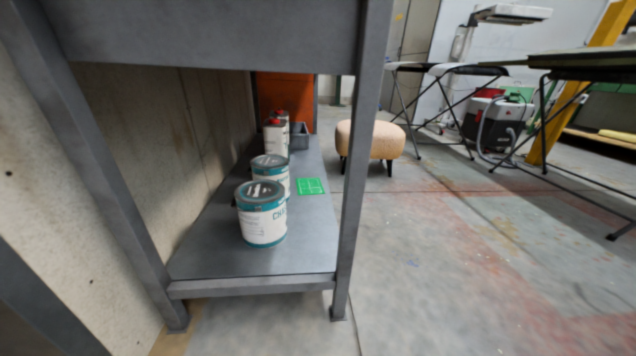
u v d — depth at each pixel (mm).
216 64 364
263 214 653
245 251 711
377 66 355
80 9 313
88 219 443
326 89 4953
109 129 493
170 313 618
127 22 326
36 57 305
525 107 2094
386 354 639
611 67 1132
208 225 814
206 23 336
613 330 736
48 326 369
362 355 634
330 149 2224
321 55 373
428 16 3032
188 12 327
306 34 356
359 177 457
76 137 362
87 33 327
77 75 423
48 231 373
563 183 1779
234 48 355
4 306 319
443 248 1041
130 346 547
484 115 2192
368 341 667
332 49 370
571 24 2973
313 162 1405
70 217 408
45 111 339
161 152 674
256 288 610
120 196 437
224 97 1226
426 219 1241
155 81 649
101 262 471
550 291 860
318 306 757
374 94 376
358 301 781
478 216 1295
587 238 1165
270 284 610
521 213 1349
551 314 775
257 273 639
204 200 966
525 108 2096
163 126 684
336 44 367
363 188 472
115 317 504
